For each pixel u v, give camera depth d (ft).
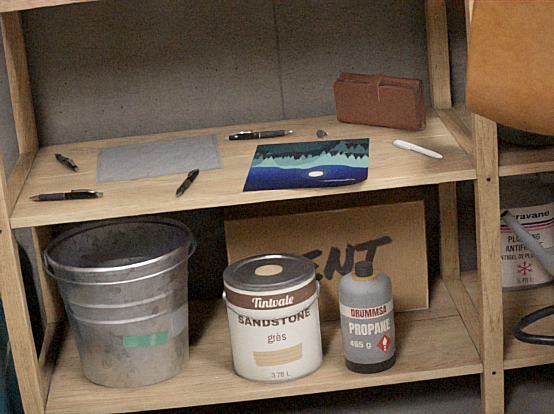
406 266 8.206
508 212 7.475
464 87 8.479
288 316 7.368
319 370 7.627
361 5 8.247
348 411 7.902
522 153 7.285
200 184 7.267
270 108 8.436
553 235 8.395
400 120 7.914
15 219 6.997
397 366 7.579
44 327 8.844
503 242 8.355
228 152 7.831
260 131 8.055
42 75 8.251
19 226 7.012
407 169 7.187
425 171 7.123
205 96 8.378
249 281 7.430
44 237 8.478
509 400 7.819
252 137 8.045
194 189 7.188
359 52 8.351
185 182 7.184
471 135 7.731
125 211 7.027
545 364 8.233
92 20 8.155
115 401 7.457
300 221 8.053
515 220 7.495
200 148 7.959
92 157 8.011
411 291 8.268
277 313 7.361
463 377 8.186
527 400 7.791
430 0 8.127
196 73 8.323
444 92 8.338
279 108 8.441
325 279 8.194
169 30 8.215
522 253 8.374
